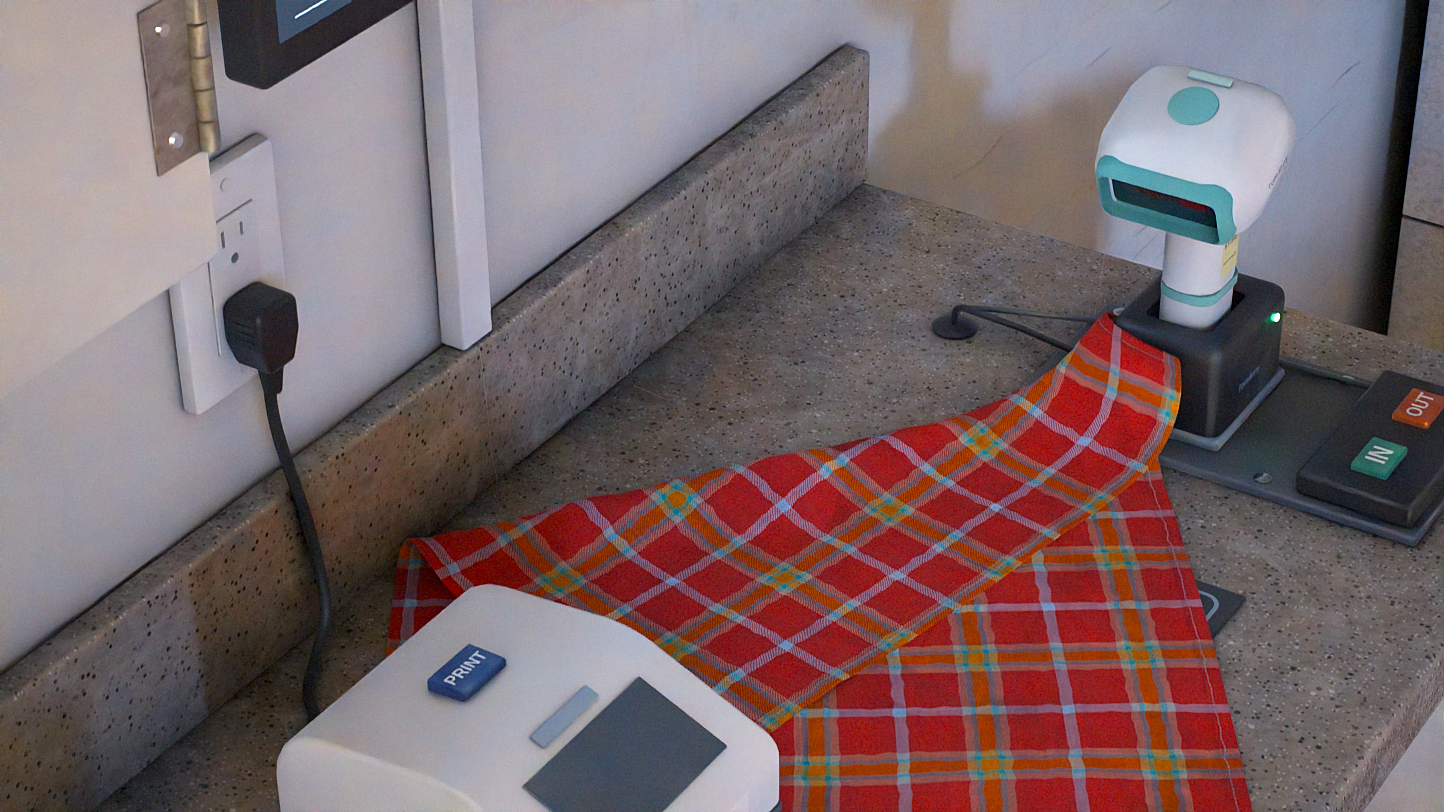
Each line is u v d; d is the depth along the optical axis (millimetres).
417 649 1299
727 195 1749
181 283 1363
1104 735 1438
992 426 1649
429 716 1255
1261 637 1505
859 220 1857
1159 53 2303
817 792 1408
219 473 1444
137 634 1392
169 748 1442
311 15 1283
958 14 1986
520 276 1622
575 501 1581
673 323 1738
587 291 1646
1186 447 1636
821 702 1460
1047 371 1701
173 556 1417
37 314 922
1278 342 1670
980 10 2013
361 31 1318
